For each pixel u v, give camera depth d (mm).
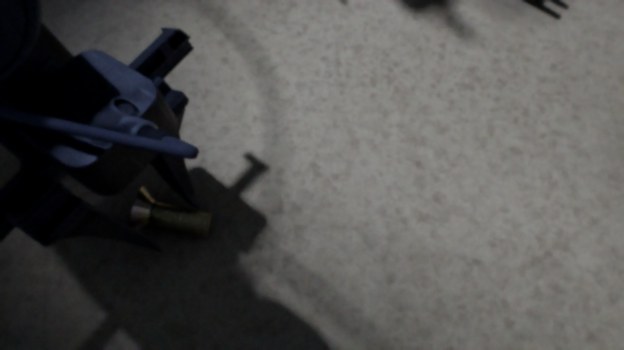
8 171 382
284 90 418
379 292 350
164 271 353
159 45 314
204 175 384
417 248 364
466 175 389
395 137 402
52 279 349
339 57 433
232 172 386
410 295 349
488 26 450
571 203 381
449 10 457
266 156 392
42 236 273
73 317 339
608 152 400
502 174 390
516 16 455
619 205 381
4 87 245
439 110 413
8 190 277
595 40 446
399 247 364
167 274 352
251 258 358
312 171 387
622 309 349
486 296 351
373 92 419
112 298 345
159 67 317
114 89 218
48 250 358
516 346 337
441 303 348
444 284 353
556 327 343
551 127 408
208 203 375
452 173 389
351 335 338
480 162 394
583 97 421
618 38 447
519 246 366
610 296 352
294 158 392
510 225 373
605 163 396
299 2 457
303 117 408
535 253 364
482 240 367
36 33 194
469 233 369
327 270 355
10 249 357
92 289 347
